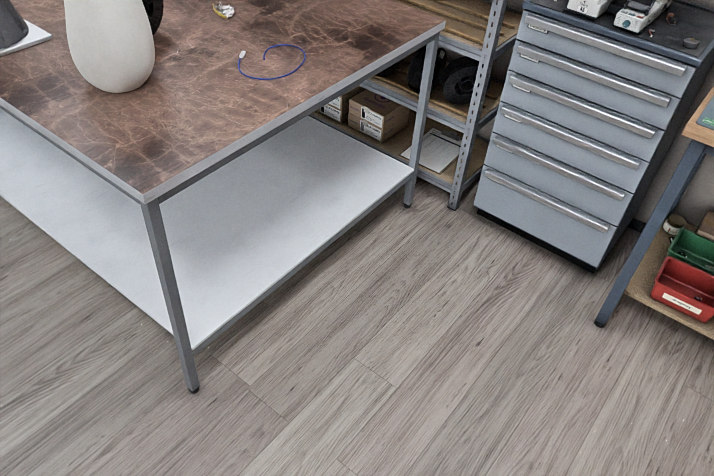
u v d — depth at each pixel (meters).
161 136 1.509
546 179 2.314
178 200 2.306
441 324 2.233
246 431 1.880
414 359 2.113
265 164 2.501
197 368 2.035
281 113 1.618
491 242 2.572
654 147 1.983
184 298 1.959
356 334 2.177
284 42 1.918
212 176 2.423
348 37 1.970
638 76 1.895
